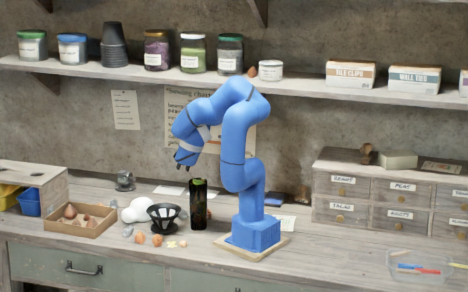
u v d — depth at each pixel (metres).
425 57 2.434
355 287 2.134
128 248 2.332
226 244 2.325
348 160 2.496
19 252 2.495
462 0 2.114
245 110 2.099
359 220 2.459
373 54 2.480
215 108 2.229
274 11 2.529
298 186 2.726
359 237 2.419
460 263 2.267
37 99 2.932
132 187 2.781
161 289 2.375
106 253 2.356
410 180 2.356
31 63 2.639
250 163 2.226
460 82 2.296
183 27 2.647
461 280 2.170
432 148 2.530
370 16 2.441
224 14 2.585
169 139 2.817
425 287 2.129
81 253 2.421
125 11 2.692
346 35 2.485
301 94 2.347
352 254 2.309
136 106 2.811
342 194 2.417
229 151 2.123
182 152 2.339
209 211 2.527
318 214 2.496
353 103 2.557
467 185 2.308
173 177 2.871
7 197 2.578
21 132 3.008
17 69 2.627
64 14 2.769
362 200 2.434
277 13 2.528
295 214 2.580
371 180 2.401
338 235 2.430
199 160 2.812
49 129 2.964
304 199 2.660
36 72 2.705
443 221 2.375
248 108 2.111
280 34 2.550
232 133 2.099
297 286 2.190
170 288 2.367
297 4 2.498
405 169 2.423
